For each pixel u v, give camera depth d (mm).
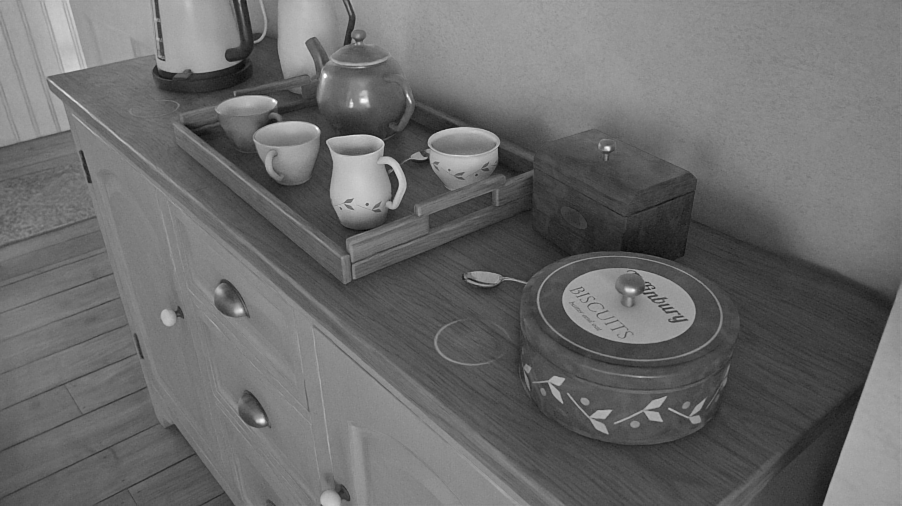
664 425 618
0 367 2112
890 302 819
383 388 790
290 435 1109
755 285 827
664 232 825
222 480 1576
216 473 1598
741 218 927
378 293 825
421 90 1347
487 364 722
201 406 1485
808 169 838
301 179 1027
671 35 913
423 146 1134
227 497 1714
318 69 1192
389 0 1327
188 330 1351
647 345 615
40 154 3340
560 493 590
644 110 983
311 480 1123
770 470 618
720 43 867
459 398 683
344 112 1096
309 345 912
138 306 1654
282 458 1200
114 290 2427
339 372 868
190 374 1484
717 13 857
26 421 1930
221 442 1460
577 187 826
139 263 1480
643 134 998
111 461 1811
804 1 778
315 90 1273
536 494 600
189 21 1327
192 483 1750
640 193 772
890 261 803
